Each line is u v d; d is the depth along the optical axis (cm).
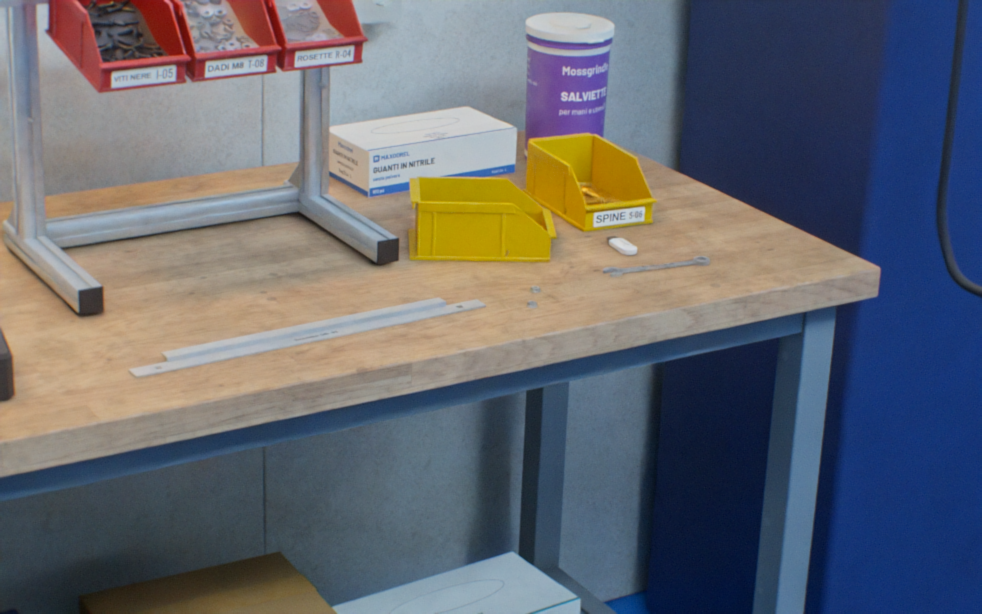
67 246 246.3
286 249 250.1
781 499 264.7
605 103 285.6
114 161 275.0
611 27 281.0
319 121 255.8
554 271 246.6
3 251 245.6
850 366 292.5
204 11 236.1
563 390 314.9
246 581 277.4
